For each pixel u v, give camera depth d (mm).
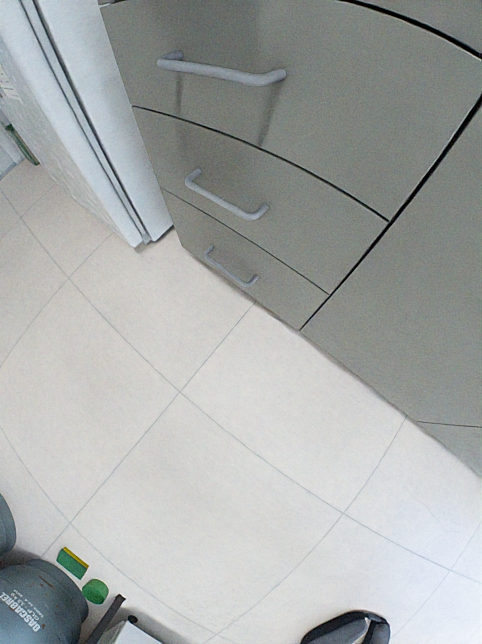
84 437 614
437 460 576
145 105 268
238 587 473
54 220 875
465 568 418
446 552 459
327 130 169
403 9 58
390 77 102
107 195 504
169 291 758
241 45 137
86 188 497
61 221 870
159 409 647
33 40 155
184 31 142
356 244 258
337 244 281
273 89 163
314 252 324
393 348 366
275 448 614
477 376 251
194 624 416
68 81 264
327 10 83
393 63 92
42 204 915
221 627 414
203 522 545
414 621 363
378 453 598
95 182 453
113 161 453
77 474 575
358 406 644
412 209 174
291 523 542
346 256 286
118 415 638
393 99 114
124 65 212
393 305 290
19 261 814
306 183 236
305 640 369
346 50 102
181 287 762
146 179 570
